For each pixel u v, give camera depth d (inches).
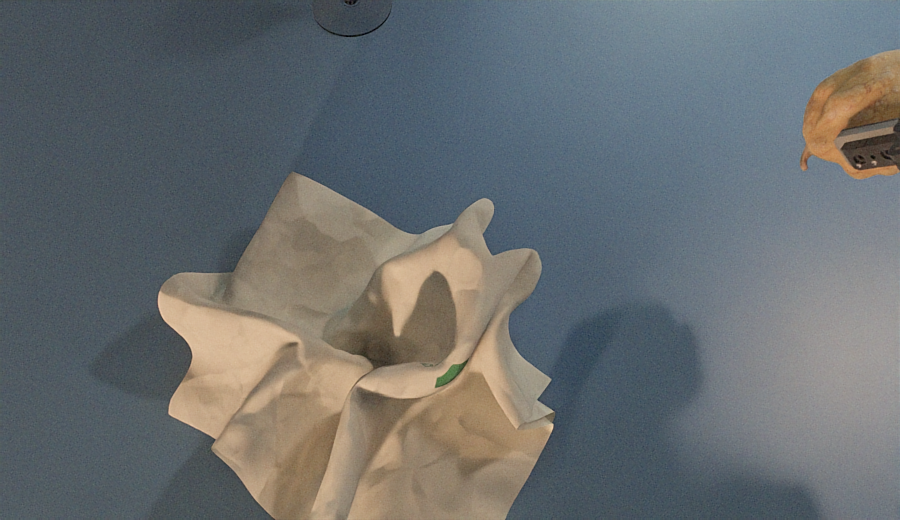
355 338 24.52
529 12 30.41
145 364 24.90
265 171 27.61
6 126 28.21
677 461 23.91
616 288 26.05
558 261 26.40
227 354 23.79
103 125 28.26
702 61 29.60
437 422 24.10
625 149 28.10
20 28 29.87
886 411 24.56
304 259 25.20
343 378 23.47
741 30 30.18
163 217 26.88
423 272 23.20
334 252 25.43
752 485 23.66
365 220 25.83
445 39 29.87
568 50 29.74
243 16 30.20
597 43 29.87
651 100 28.91
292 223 24.74
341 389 23.67
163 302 22.96
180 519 23.12
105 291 25.83
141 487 23.46
